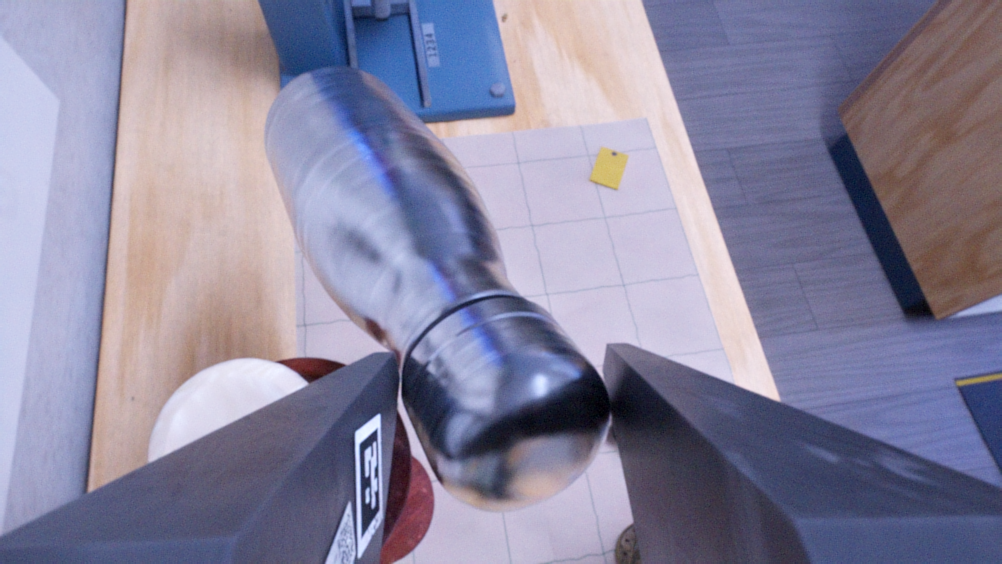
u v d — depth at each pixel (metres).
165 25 0.542
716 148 1.633
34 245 0.361
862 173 1.541
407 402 0.142
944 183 1.295
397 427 0.189
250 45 0.539
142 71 0.521
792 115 1.690
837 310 1.464
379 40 0.529
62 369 0.405
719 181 1.592
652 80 0.548
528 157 0.507
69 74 0.464
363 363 0.131
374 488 0.115
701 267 0.477
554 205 0.491
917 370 1.415
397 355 0.156
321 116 0.218
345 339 0.437
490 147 0.510
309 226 0.192
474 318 0.137
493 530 0.392
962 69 1.225
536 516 0.397
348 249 0.174
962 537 0.053
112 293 0.442
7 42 0.395
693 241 0.486
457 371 0.129
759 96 1.711
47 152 0.387
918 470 0.065
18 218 0.350
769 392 0.440
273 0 0.437
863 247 1.536
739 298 0.468
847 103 1.536
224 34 0.542
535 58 0.551
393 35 0.532
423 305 0.151
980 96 1.196
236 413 0.137
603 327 0.451
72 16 0.480
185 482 0.069
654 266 0.474
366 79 0.251
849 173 1.585
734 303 0.466
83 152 0.468
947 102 1.265
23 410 0.363
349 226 0.176
